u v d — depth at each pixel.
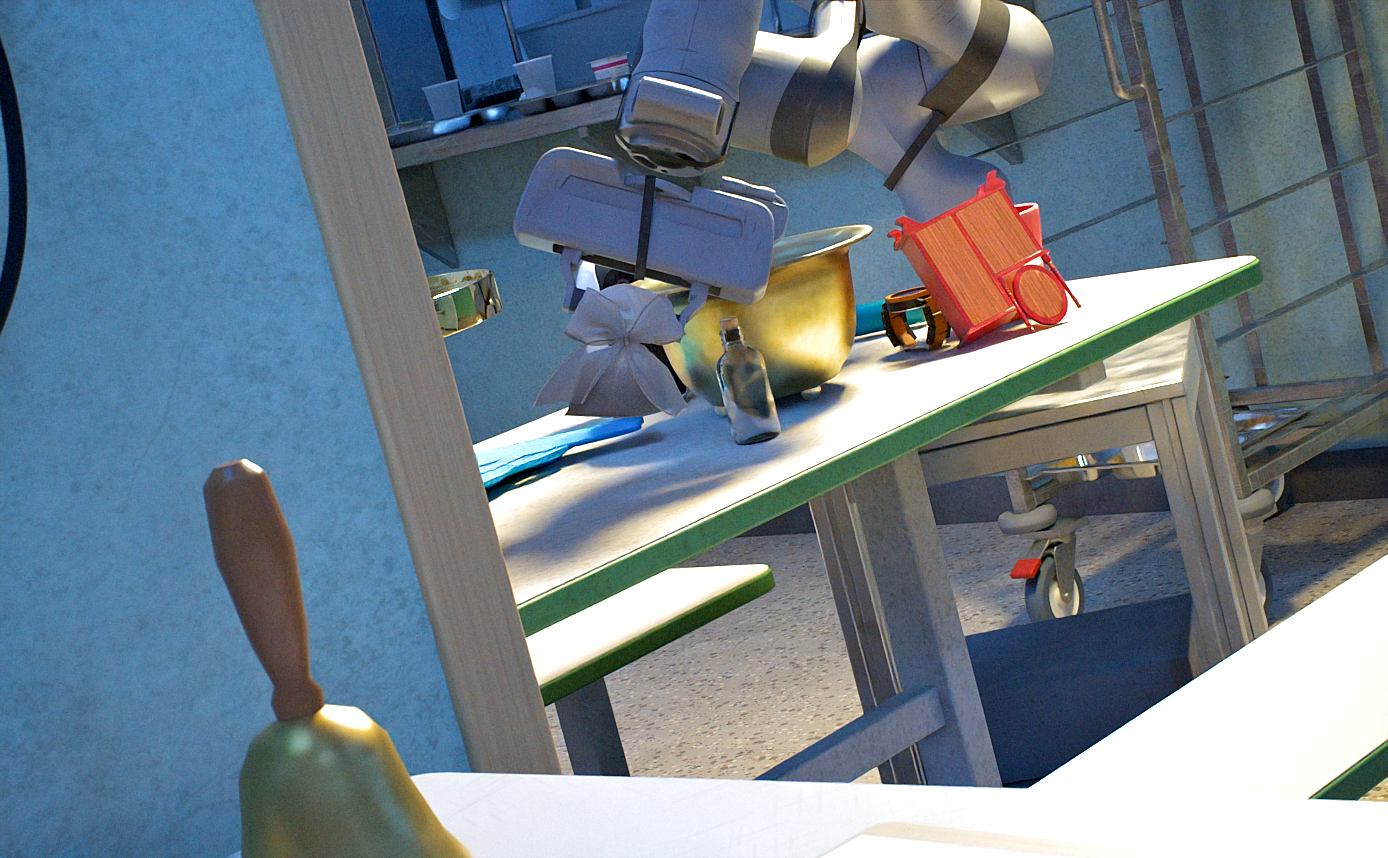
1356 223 4.044
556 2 7.234
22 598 1.118
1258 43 4.071
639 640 2.761
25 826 1.111
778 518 5.039
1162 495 4.415
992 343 2.292
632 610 2.889
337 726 0.979
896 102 2.691
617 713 4.045
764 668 4.080
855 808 0.955
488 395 5.533
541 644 2.842
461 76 6.968
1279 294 4.169
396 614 1.257
